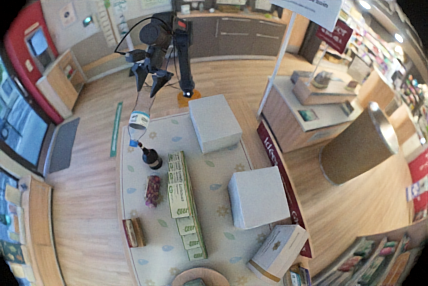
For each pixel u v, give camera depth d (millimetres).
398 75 869
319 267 866
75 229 966
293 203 456
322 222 1112
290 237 318
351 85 1050
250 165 586
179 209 367
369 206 1110
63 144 1454
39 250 443
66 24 883
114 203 1179
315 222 1121
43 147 1249
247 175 401
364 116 783
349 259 695
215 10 1667
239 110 724
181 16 1433
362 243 748
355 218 1071
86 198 1161
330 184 1310
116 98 1858
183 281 334
